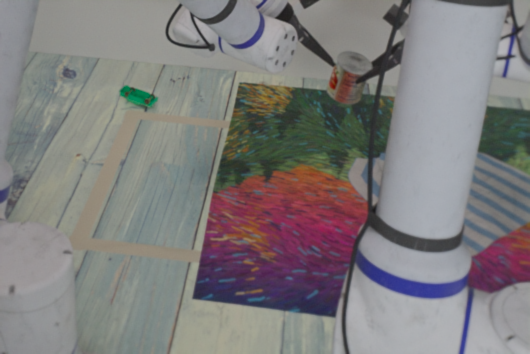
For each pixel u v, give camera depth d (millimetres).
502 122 2188
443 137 1091
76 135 2063
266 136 2086
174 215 1796
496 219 1820
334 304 1578
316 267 1665
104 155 1990
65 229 1744
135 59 2420
